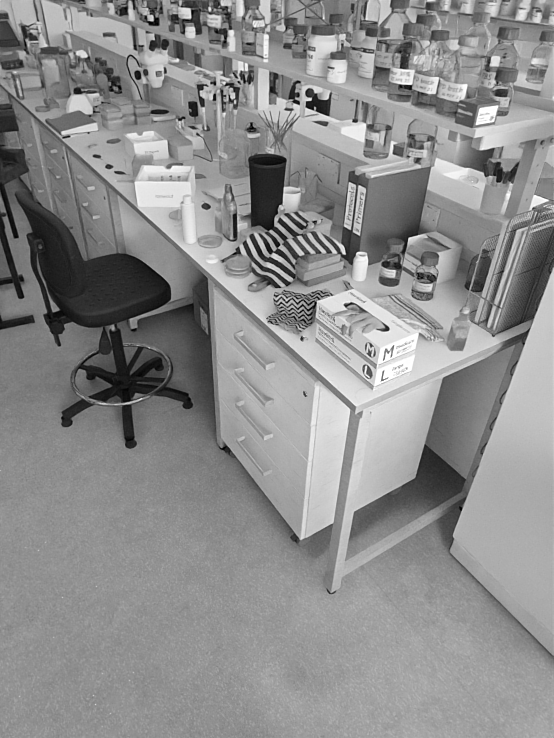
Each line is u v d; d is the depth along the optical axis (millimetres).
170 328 3141
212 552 2002
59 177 3348
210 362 2899
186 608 1832
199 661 1699
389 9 5035
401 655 1730
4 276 3564
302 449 1702
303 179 2469
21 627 1767
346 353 1398
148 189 2184
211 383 2763
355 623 1807
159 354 2651
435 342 1524
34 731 1538
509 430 1580
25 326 3118
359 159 2075
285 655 1720
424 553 2022
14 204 4511
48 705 1591
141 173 2251
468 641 1770
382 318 1372
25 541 2017
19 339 3017
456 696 1639
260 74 2549
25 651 1709
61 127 3023
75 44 4609
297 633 1776
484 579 1886
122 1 2979
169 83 3328
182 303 3188
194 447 2412
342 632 1782
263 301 1672
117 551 1995
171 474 2288
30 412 2561
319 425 1622
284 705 1608
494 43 4832
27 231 4110
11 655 1698
